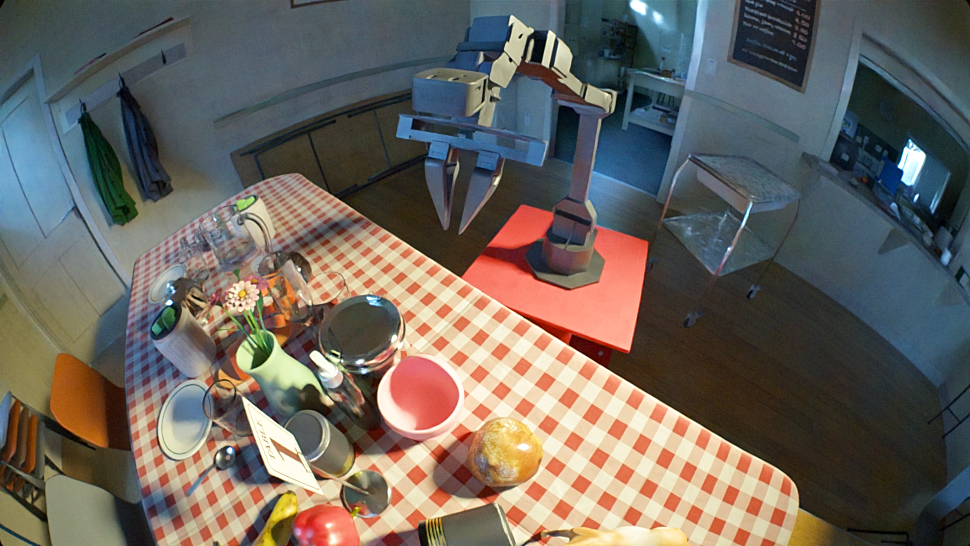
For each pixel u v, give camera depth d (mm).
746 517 261
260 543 236
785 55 1029
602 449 390
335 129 2096
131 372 403
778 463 806
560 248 725
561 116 4209
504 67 247
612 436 401
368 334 450
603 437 402
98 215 894
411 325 567
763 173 1132
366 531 305
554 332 914
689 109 1763
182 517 238
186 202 1446
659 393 1163
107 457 634
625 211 2220
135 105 826
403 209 2242
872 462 558
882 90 1462
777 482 275
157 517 212
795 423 915
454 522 277
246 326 476
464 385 479
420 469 379
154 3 590
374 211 2237
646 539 208
